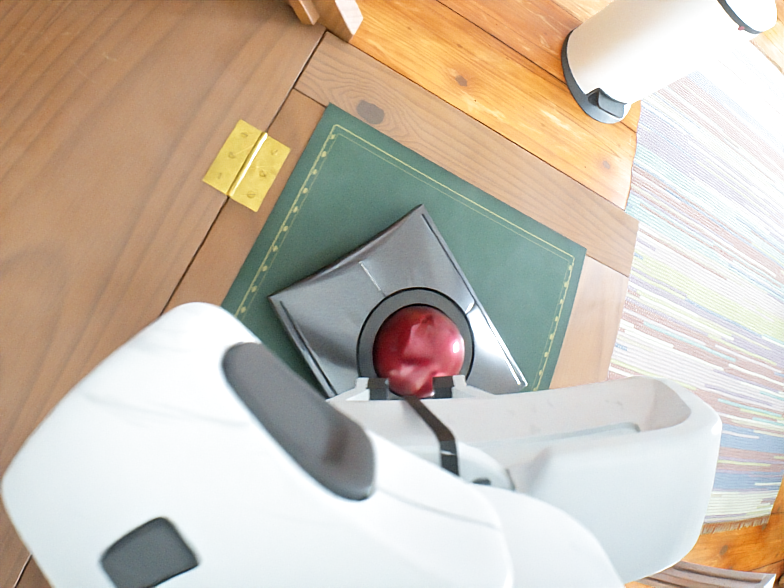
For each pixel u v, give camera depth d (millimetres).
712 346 1224
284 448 57
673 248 1332
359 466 61
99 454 59
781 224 1570
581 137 1396
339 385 245
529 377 304
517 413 142
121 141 292
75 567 50
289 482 52
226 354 72
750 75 1889
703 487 86
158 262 269
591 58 1388
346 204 320
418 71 1309
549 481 93
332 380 246
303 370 267
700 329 1238
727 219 1466
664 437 94
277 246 295
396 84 372
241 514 51
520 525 60
